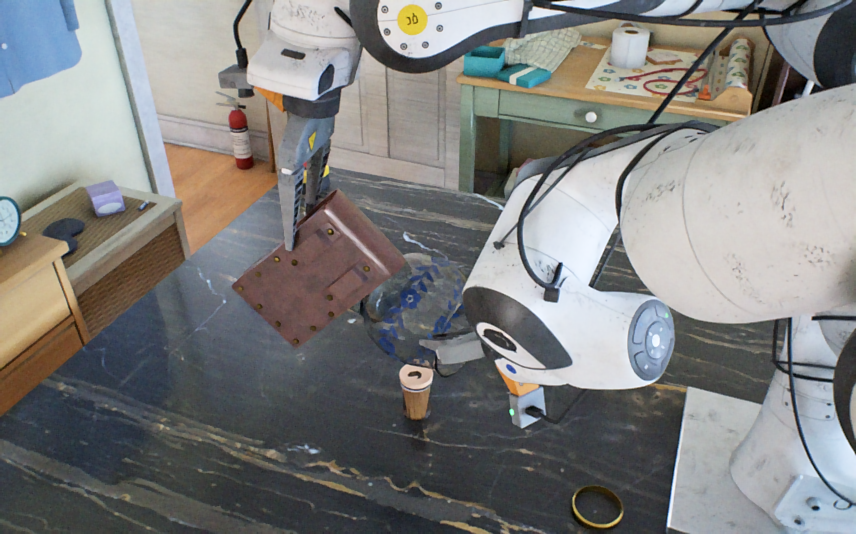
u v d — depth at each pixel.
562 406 1.167
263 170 3.355
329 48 0.655
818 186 0.311
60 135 1.945
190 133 3.518
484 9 0.562
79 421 1.141
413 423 1.138
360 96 2.846
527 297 0.580
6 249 1.335
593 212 0.613
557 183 0.603
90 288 1.670
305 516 0.998
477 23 0.567
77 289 1.628
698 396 1.161
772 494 0.966
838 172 0.305
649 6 0.584
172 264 1.930
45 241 1.357
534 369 0.637
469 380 1.216
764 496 0.978
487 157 3.008
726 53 2.380
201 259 1.512
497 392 1.193
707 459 1.056
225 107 3.372
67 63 1.756
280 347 1.285
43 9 1.664
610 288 1.428
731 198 0.348
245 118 3.243
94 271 1.665
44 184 1.930
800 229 0.322
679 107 2.035
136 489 1.035
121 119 2.139
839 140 0.307
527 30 0.579
